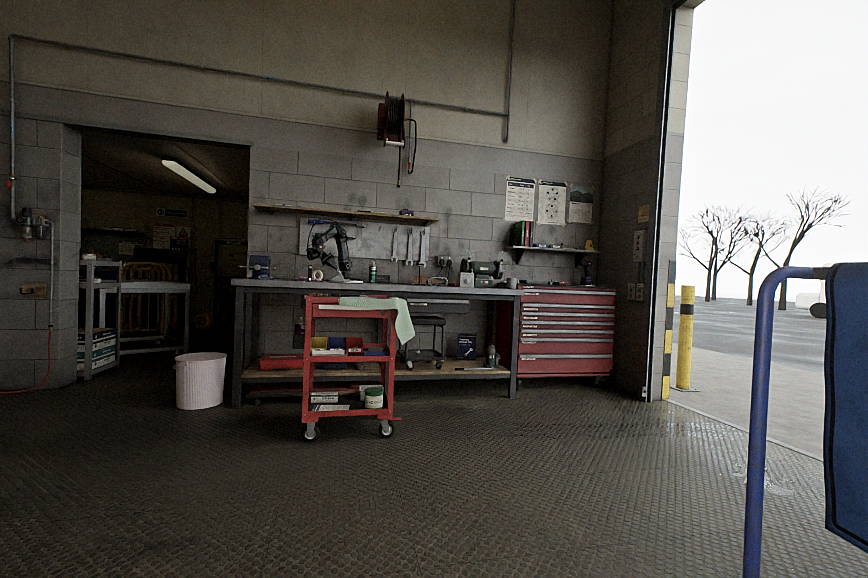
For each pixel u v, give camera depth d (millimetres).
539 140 3905
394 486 1819
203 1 3195
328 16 3413
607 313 3625
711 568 1394
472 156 3749
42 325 3025
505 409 2975
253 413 2678
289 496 1708
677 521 1657
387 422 2344
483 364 3401
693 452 2360
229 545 1397
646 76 3548
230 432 2353
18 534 1433
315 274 3460
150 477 1828
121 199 6343
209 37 3213
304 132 3397
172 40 3155
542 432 2552
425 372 3079
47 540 1404
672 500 1817
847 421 700
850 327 695
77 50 3019
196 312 6643
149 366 3841
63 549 1362
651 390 3340
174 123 3173
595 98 4028
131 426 2396
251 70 3290
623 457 2240
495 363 3387
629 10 3802
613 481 1961
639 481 1975
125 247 6362
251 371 2890
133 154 4364
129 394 2988
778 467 2224
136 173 5249
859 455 679
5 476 1810
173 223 6519
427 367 3248
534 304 3409
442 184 3692
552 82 3914
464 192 3744
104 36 3054
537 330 3424
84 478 1806
